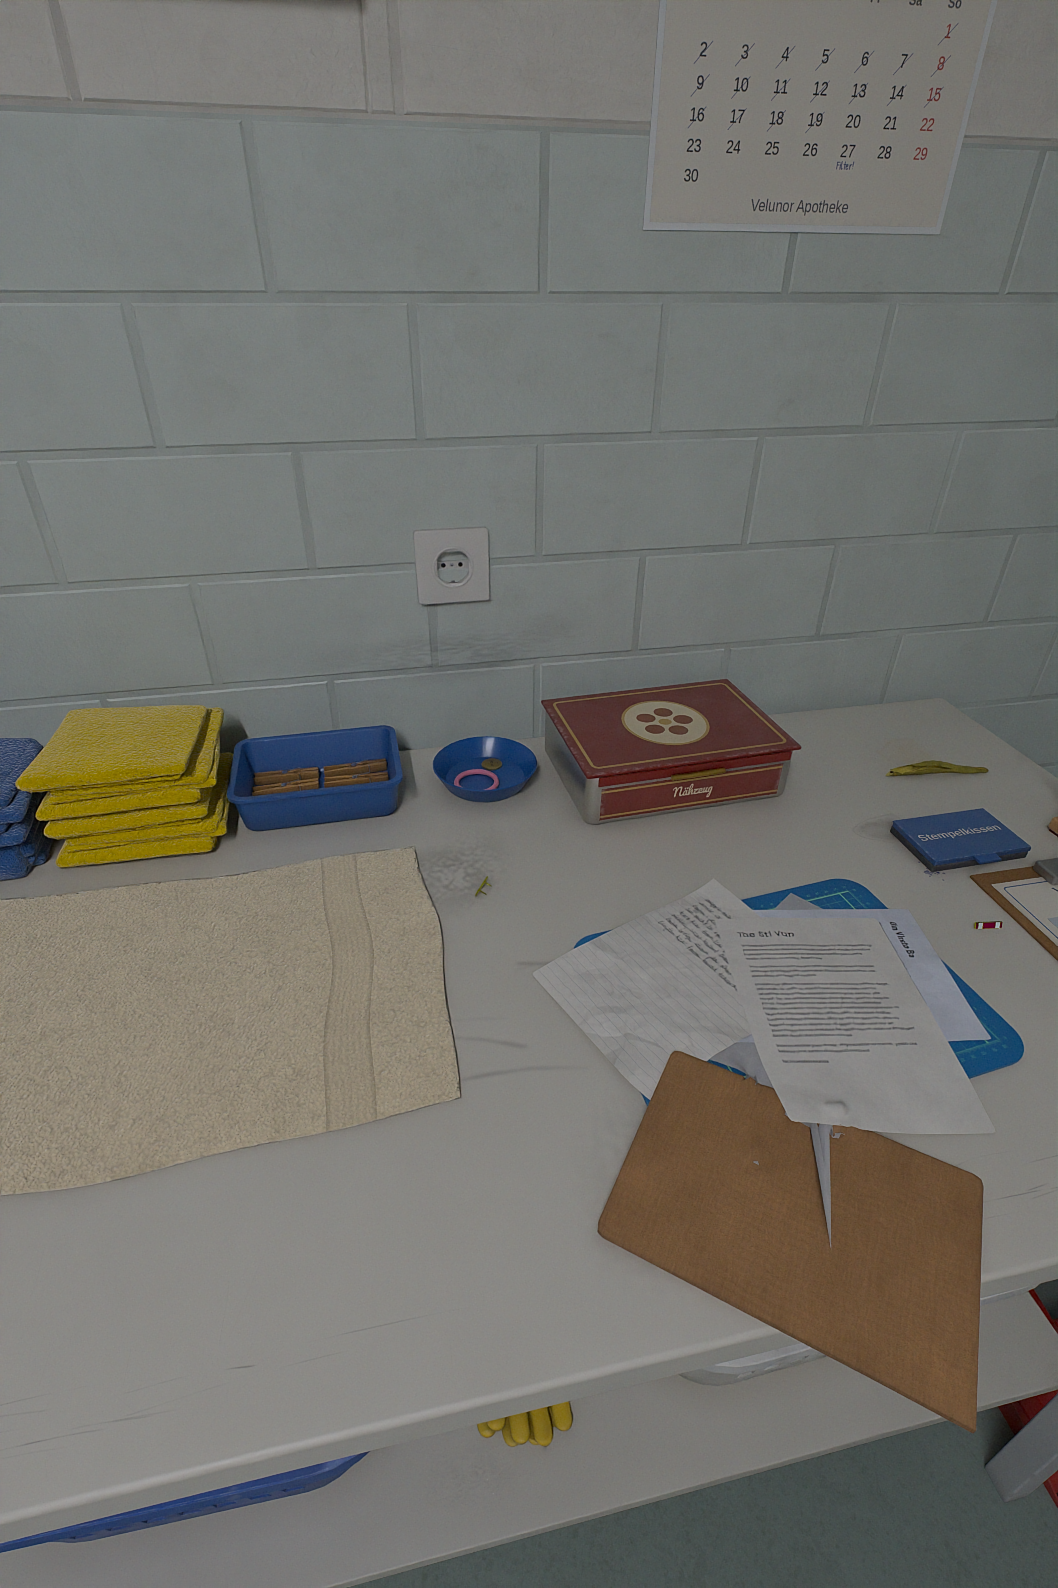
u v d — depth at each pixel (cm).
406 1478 83.8
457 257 70.2
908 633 103.3
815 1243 46.2
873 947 66.7
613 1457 85.4
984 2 67.6
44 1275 45.1
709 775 82.2
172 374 70.7
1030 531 98.4
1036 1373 92.1
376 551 83.2
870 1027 59.5
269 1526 80.5
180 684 86.9
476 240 69.8
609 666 96.7
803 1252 45.8
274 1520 80.9
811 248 75.6
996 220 77.5
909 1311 43.2
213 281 67.6
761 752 82.0
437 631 89.7
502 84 64.3
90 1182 49.3
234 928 68.4
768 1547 99.8
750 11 64.8
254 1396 40.3
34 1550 78.9
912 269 78.5
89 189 62.7
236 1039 58.5
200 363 70.7
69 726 77.7
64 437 71.7
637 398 80.0
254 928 68.4
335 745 89.3
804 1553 99.4
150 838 75.6
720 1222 47.2
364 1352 41.9
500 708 96.9
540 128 66.5
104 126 60.9
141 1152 51.0
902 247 77.2
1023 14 68.8
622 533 87.6
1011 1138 52.6
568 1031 59.8
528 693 96.5
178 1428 39.1
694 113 67.8
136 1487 37.3
